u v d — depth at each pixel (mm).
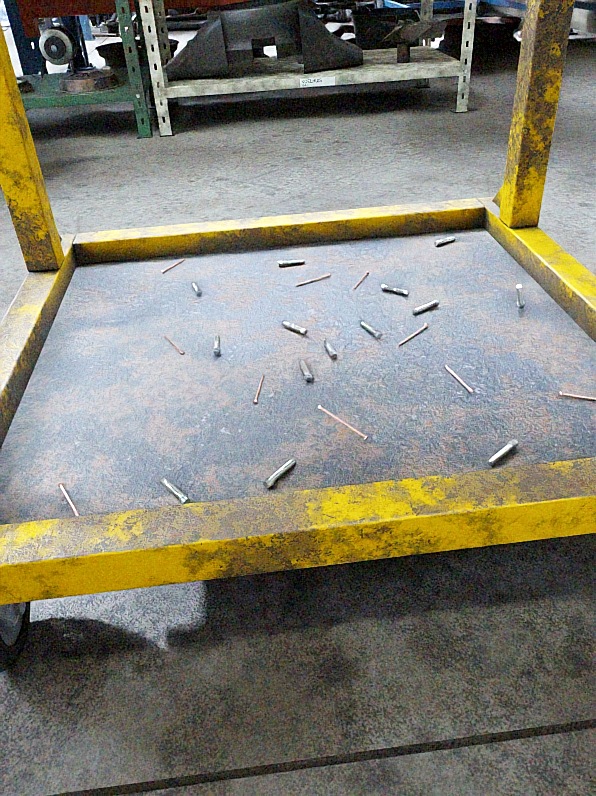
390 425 578
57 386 658
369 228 933
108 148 2008
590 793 453
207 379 654
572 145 1773
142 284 848
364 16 2561
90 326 760
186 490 522
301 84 2059
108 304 805
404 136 1944
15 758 493
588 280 724
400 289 784
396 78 2080
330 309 764
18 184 761
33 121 2394
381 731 496
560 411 582
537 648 546
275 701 519
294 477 528
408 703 513
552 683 520
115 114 2422
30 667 556
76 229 1433
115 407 623
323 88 2631
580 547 632
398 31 2101
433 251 887
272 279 840
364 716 506
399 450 549
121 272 883
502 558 625
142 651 563
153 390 643
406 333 709
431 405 599
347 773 472
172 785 476
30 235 796
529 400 598
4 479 545
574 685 518
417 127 2025
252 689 529
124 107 2521
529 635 556
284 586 612
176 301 802
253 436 575
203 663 550
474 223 946
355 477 525
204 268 880
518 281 799
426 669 535
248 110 2359
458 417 582
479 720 499
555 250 795
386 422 582
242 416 600
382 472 528
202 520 452
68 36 2208
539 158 812
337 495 466
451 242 910
